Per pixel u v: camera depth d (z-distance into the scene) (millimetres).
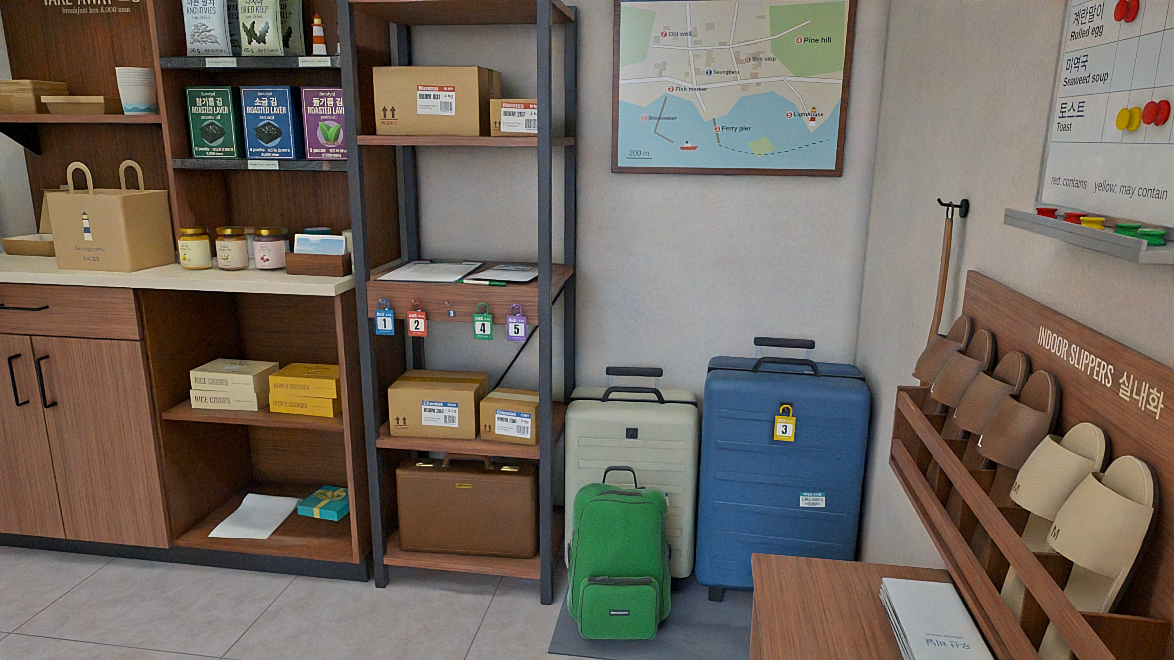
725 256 2207
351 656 1900
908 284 1687
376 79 1920
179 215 2175
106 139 2402
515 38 2151
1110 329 858
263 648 1927
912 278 1658
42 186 2477
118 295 2044
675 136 2125
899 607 1170
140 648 1923
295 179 2338
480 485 2115
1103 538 724
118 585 2189
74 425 2168
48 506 2251
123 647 1926
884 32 2004
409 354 2435
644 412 2043
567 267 2210
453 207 2297
